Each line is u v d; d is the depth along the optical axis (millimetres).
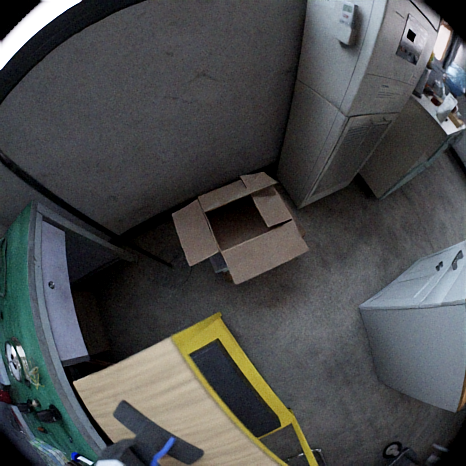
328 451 597
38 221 387
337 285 1017
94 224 445
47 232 429
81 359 353
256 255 659
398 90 374
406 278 843
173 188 966
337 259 1067
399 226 1106
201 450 198
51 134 348
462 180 1257
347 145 675
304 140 775
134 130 553
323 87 482
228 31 339
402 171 778
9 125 186
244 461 187
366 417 669
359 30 193
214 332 842
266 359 911
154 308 1030
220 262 810
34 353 220
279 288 1037
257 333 964
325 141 650
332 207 1178
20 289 275
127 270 1111
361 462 443
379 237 1091
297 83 581
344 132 559
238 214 846
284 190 1232
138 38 260
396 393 690
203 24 293
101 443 181
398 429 512
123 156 626
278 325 971
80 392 234
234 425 227
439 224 1081
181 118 609
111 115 448
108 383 251
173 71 418
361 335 901
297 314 983
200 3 216
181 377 262
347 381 809
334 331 931
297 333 948
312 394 809
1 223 389
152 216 1093
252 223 829
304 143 788
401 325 585
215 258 816
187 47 355
